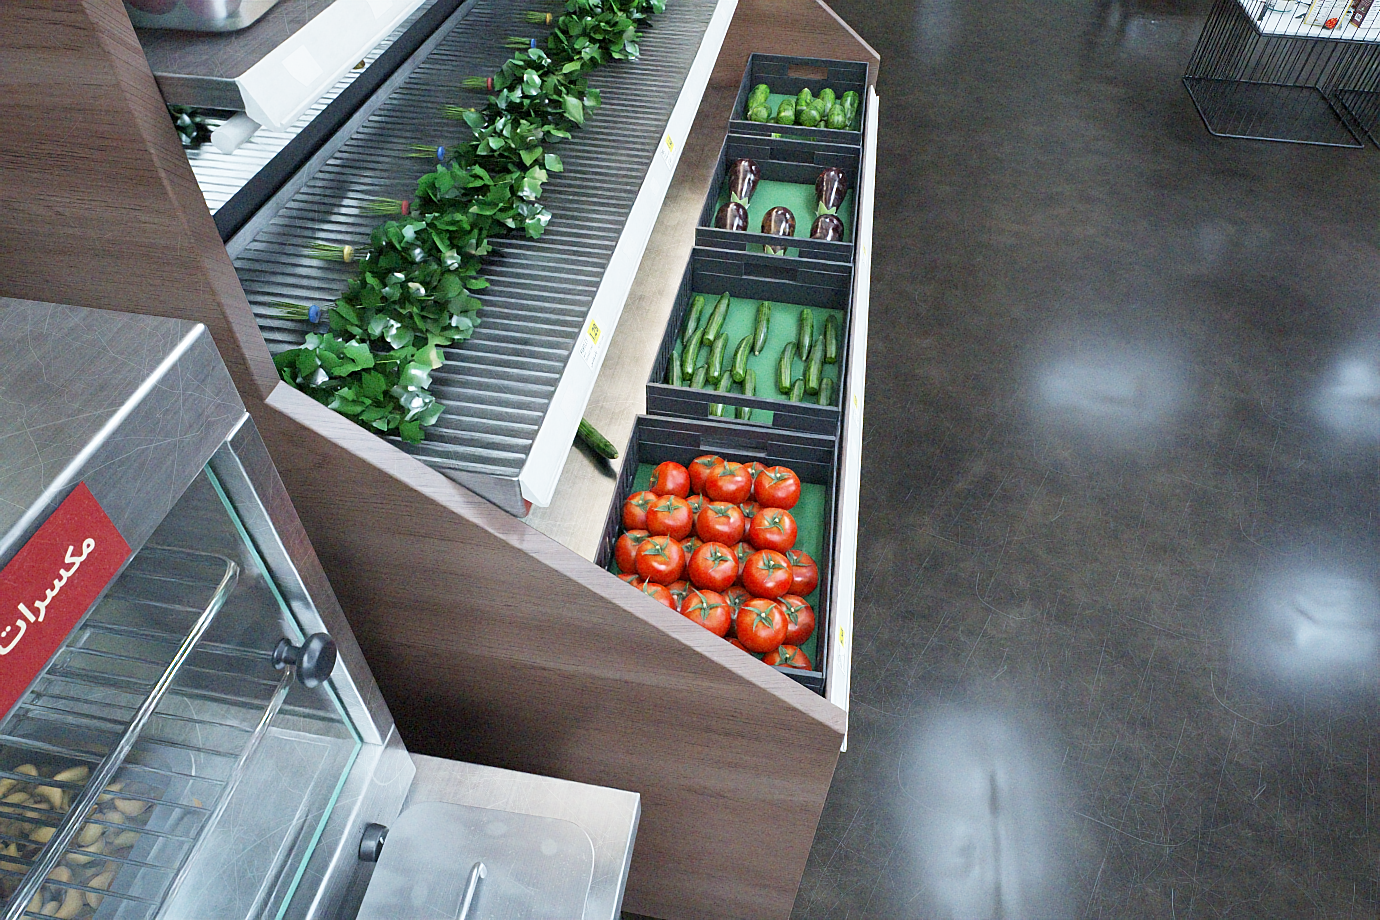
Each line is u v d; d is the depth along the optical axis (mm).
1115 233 3104
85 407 376
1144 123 3711
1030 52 4227
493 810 691
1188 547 2121
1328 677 1879
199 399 421
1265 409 2470
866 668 1880
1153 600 2012
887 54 4188
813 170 1957
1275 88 3974
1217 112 3794
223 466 464
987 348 2644
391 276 951
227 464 463
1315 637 1948
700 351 1565
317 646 542
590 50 1378
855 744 1759
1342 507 2217
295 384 848
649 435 1326
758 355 1559
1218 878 1590
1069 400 2486
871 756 1742
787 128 1970
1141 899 1563
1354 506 2220
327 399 842
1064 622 1967
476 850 670
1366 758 1753
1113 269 2946
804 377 1519
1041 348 2647
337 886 642
